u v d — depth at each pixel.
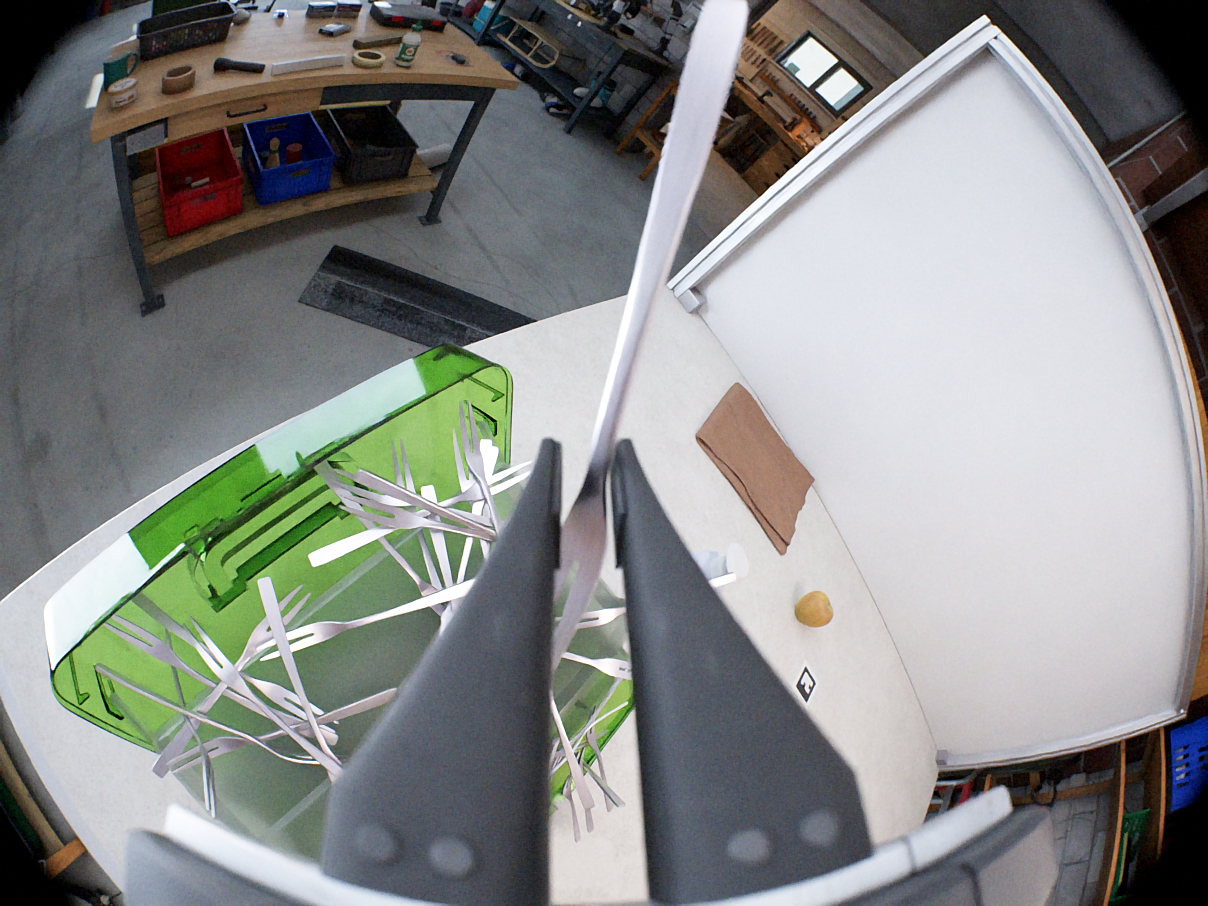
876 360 0.729
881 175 0.561
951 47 0.324
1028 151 0.354
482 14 2.698
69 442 0.676
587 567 0.101
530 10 2.777
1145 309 0.301
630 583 0.070
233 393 1.078
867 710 0.781
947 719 0.883
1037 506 0.585
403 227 1.664
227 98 0.579
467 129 1.349
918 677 0.916
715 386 0.863
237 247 1.201
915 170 0.516
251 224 1.090
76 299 0.740
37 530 0.537
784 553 0.774
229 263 1.169
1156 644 0.370
